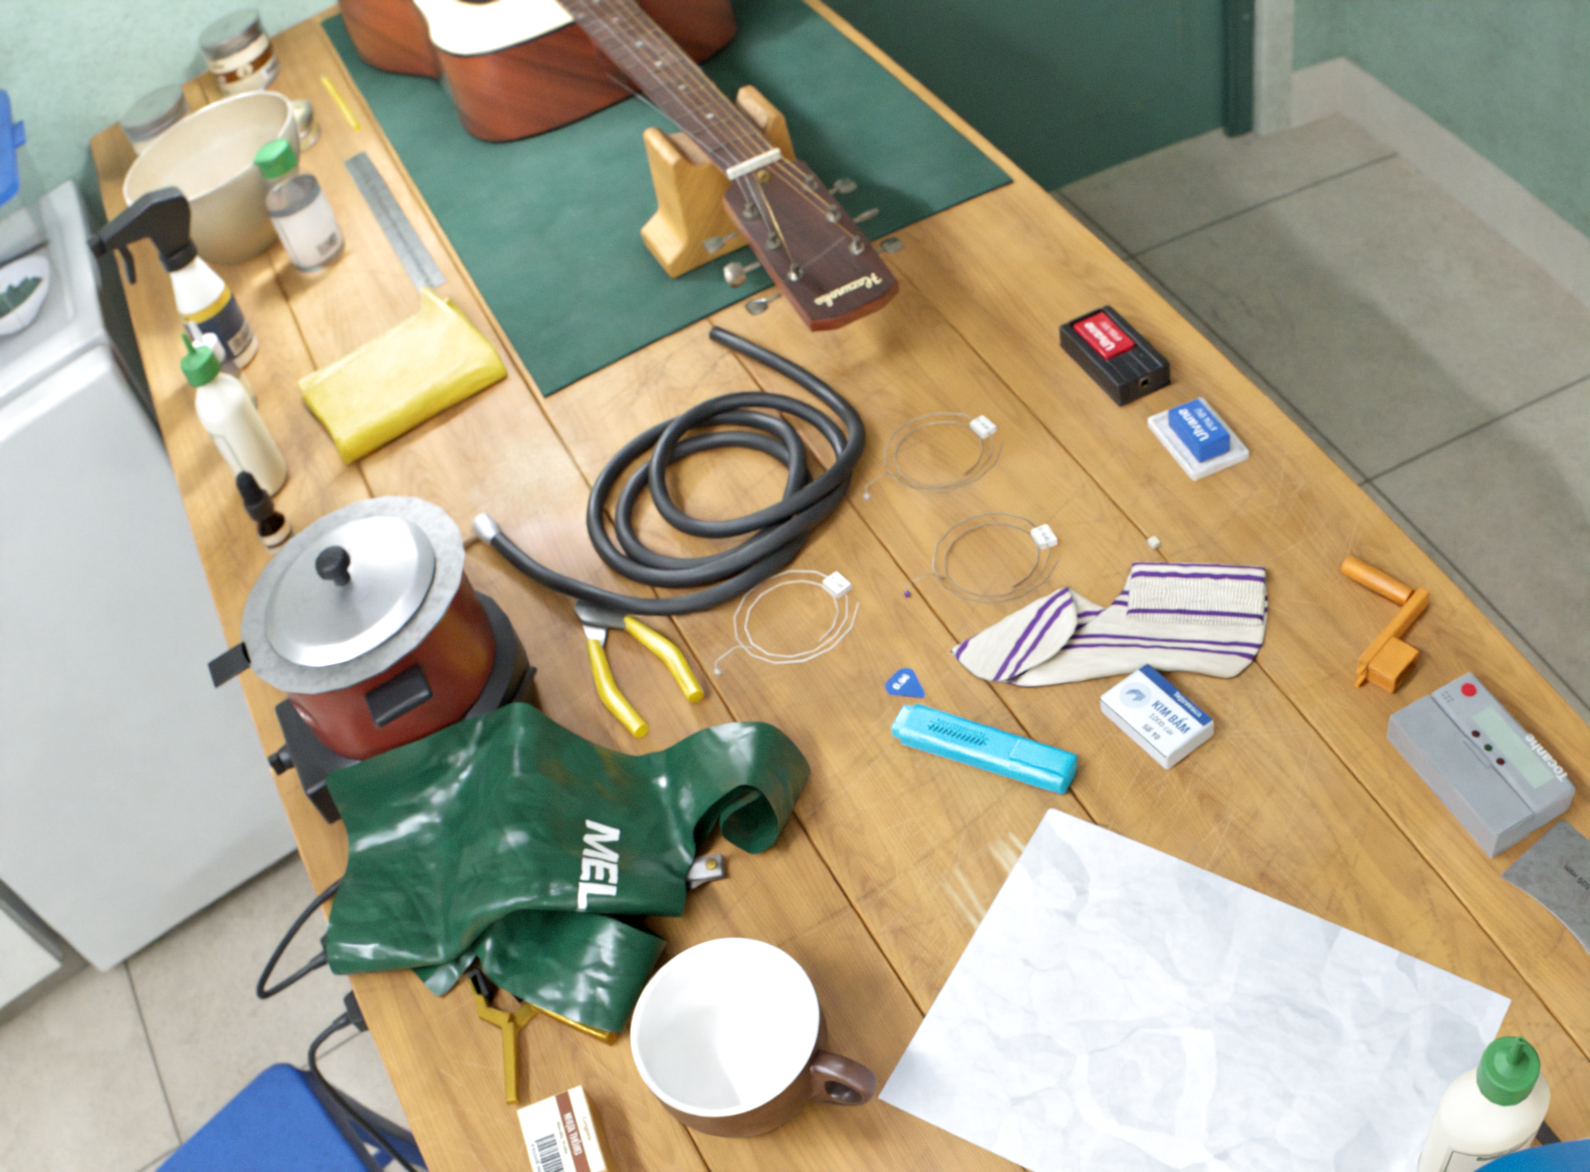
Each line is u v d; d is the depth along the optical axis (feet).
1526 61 7.170
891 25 6.999
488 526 3.739
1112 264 4.117
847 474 3.735
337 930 3.227
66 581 4.947
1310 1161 3.023
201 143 4.379
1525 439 7.507
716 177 3.984
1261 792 3.373
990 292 4.089
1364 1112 3.058
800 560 3.709
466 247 4.343
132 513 4.928
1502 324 7.874
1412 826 3.322
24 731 5.285
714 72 4.664
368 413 4.031
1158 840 3.335
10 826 5.553
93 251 3.626
